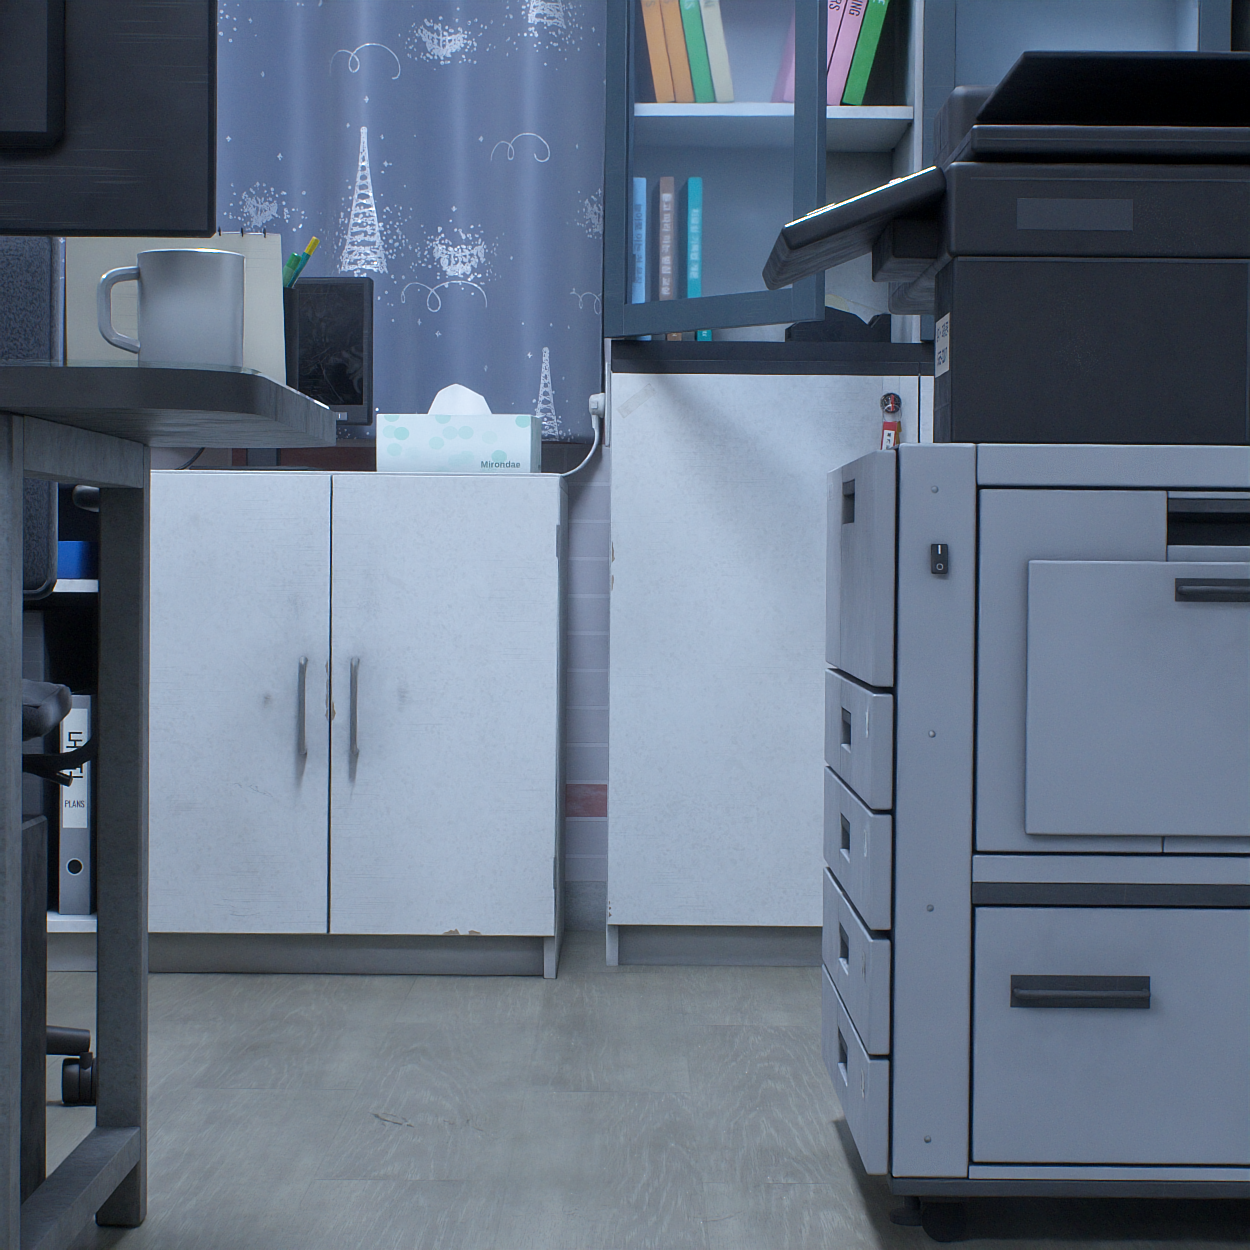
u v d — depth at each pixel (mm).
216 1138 2892
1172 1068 2428
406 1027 3589
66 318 2204
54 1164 2762
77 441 2194
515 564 3983
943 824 2423
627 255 4080
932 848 2424
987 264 2431
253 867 3992
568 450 4528
